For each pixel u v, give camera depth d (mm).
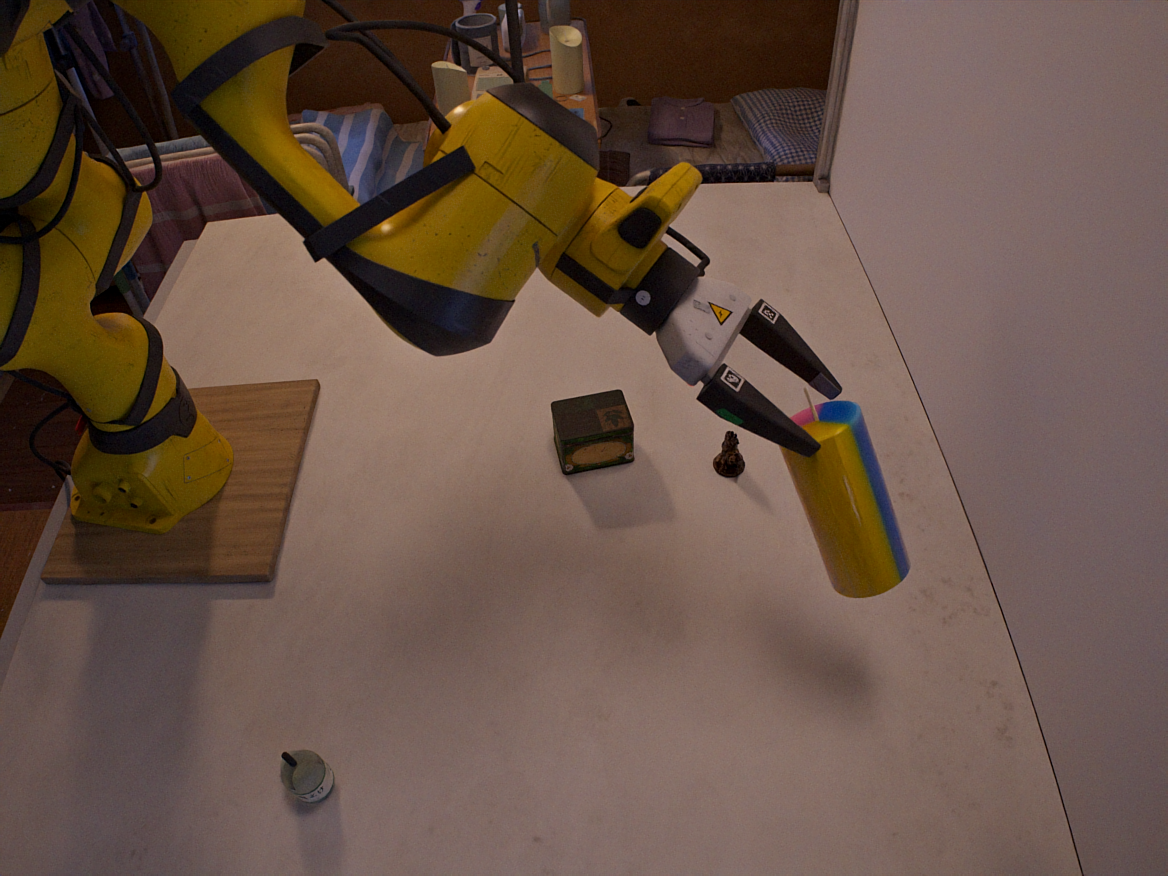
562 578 841
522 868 651
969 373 843
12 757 713
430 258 462
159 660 789
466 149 454
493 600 827
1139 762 541
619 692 755
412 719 744
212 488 908
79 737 731
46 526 915
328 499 923
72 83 2100
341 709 752
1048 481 689
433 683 768
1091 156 573
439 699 757
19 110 518
